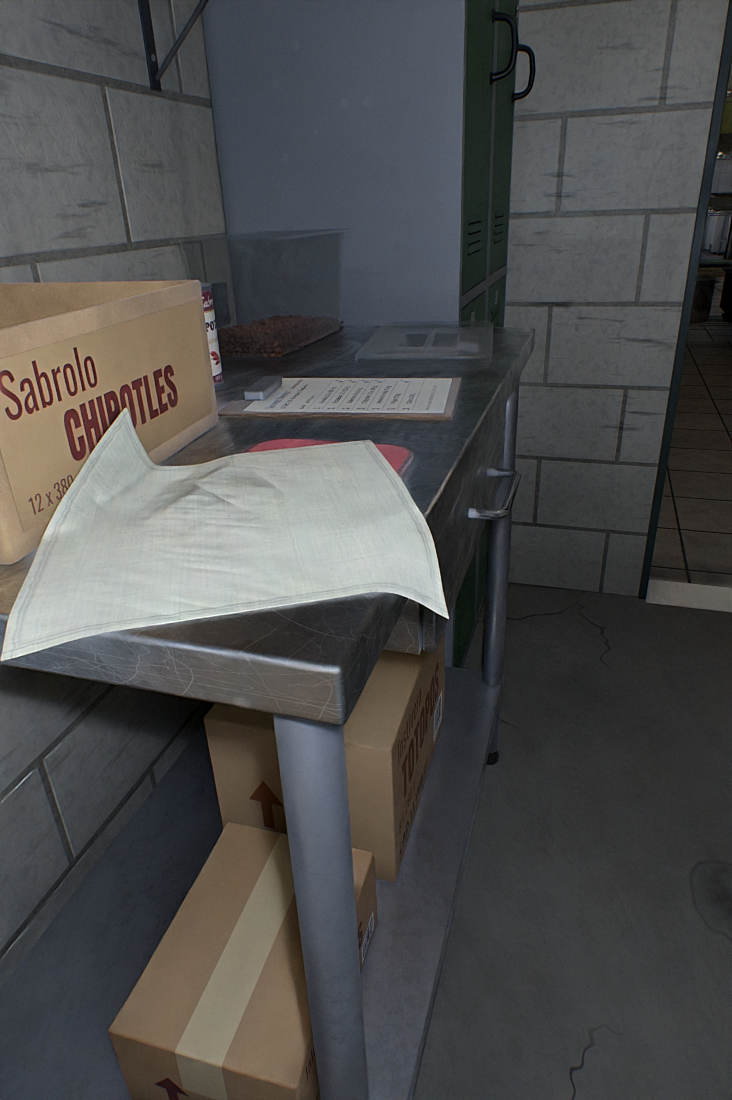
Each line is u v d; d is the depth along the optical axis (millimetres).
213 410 663
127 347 518
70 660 367
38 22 807
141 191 1014
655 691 1632
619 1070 933
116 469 513
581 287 1700
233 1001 707
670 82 1479
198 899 813
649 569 1954
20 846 912
